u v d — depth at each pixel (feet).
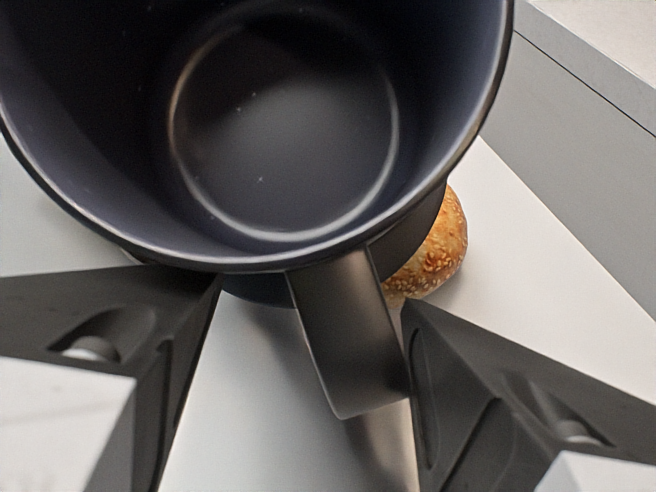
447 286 0.811
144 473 0.192
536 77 1.543
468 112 0.254
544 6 1.452
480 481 0.212
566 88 1.450
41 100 0.287
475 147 1.022
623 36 1.348
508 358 0.267
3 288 0.210
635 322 0.769
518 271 0.829
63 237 0.877
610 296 0.798
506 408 0.203
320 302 0.272
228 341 0.751
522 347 0.297
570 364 0.726
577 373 0.267
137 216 0.313
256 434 0.666
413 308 0.347
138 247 0.240
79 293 0.224
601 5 1.455
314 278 0.273
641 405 0.236
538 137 1.620
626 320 0.771
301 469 0.638
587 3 1.463
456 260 0.739
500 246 0.862
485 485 0.207
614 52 1.299
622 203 1.402
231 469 0.638
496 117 1.781
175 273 0.295
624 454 0.178
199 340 0.308
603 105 1.353
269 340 0.752
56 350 0.172
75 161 0.294
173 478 0.632
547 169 1.631
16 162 0.998
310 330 0.272
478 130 0.238
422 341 0.314
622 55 1.290
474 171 0.978
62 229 0.889
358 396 0.281
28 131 0.257
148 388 0.167
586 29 1.371
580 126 1.448
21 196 0.940
